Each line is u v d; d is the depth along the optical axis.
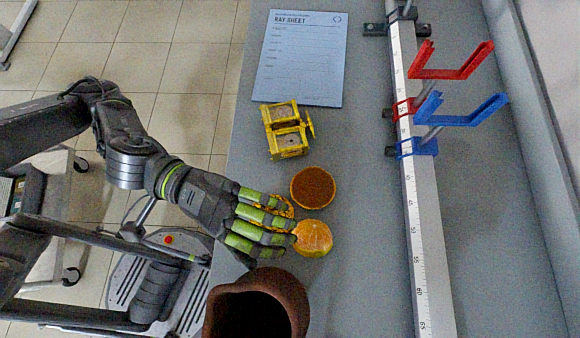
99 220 1.342
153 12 1.847
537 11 0.487
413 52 0.517
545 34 0.469
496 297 0.404
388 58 0.569
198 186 0.303
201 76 1.637
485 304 0.401
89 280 1.243
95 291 1.225
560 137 0.434
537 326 0.388
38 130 0.376
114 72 1.674
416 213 0.411
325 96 0.534
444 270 0.379
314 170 0.469
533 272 0.414
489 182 0.467
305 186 0.460
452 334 0.351
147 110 1.564
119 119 0.392
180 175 0.311
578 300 0.371
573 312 0.377
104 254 1.282
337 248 0.437
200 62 1.676
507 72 0.524
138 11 1.856
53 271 1.095
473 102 0.524
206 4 1.856
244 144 0.510
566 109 0.425
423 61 0.356
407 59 0.512
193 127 1.512
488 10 0.588
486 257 0.424
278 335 0.378
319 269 0.427
